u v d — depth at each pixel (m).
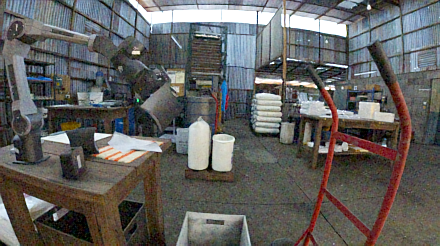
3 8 1.716
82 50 4.018
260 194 1.668
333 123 0.658
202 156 1.934
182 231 0.719
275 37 5.334
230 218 0.846
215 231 0.865
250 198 1.595
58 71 3.325
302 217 1.263
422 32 3.465
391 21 4.683
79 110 1.999
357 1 5.163
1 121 2.069
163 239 0.834
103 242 0.376
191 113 3.255
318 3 6.093
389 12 4.681
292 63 8.649
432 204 1.064
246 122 7.465
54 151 0.501
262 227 1.176
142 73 0.456
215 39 6.591
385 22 4.951
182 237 0.721
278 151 3.217
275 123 4.522
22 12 2.132
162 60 8.472
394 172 0.341
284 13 4.585
